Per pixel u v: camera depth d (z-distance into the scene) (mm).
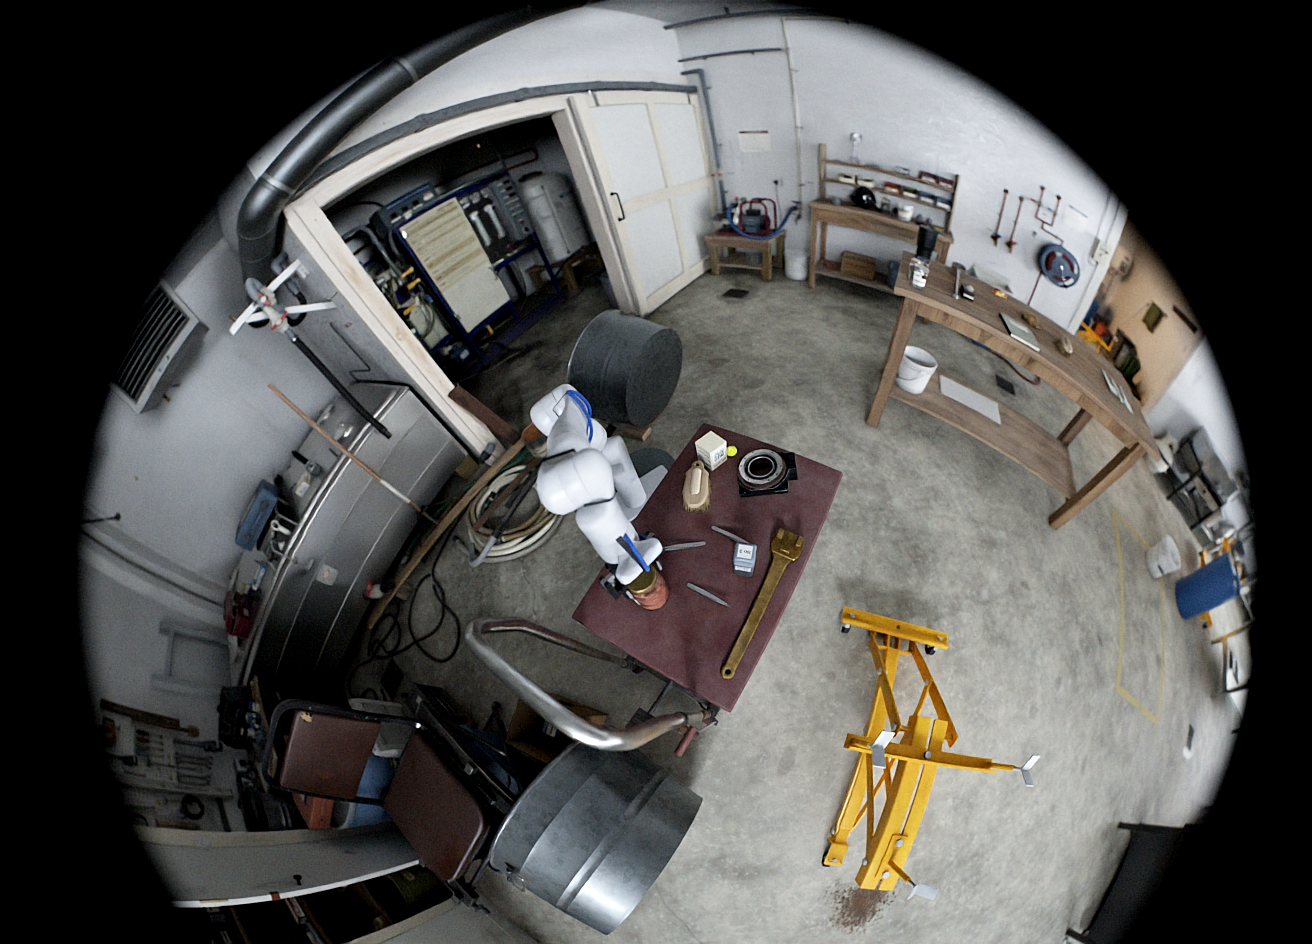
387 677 1634
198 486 1006
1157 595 732
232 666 954
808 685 1239
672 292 2463
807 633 1312
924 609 1233
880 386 1355
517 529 1668
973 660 1100
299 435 1835
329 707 661
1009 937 469
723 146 1449
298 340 742
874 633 1170
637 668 1292
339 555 1396
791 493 846
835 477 839
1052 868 552
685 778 1199
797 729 1188
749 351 1998
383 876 883
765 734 1206
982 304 756
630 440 1857
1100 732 719
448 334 2233
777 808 1089
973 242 1157
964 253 1306
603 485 431
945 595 1228
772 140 1236
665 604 804
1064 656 947
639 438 1823
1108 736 683
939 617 1204
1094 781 635
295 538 1122
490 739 1254
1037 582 1112
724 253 2676
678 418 1855
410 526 1783
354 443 1252
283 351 1297
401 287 1563
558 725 332
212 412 909
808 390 1777
